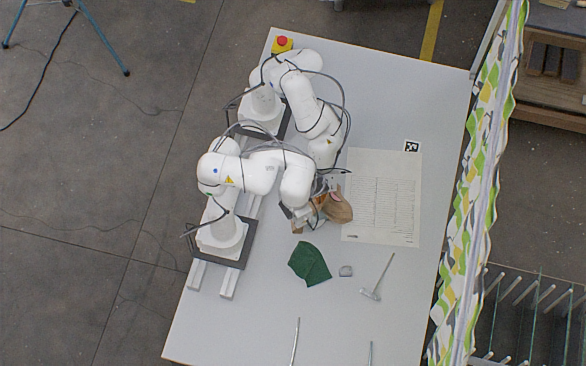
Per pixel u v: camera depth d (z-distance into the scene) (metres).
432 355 2.264
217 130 3.565
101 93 3.647
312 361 2.325
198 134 3.556
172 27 3.809
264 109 2.510
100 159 3.499
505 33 2.368
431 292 2.417
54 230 3.352
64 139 3.542
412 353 2.336
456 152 2.627
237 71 3.702
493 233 3.355
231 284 2.384
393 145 2.637
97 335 3.158
